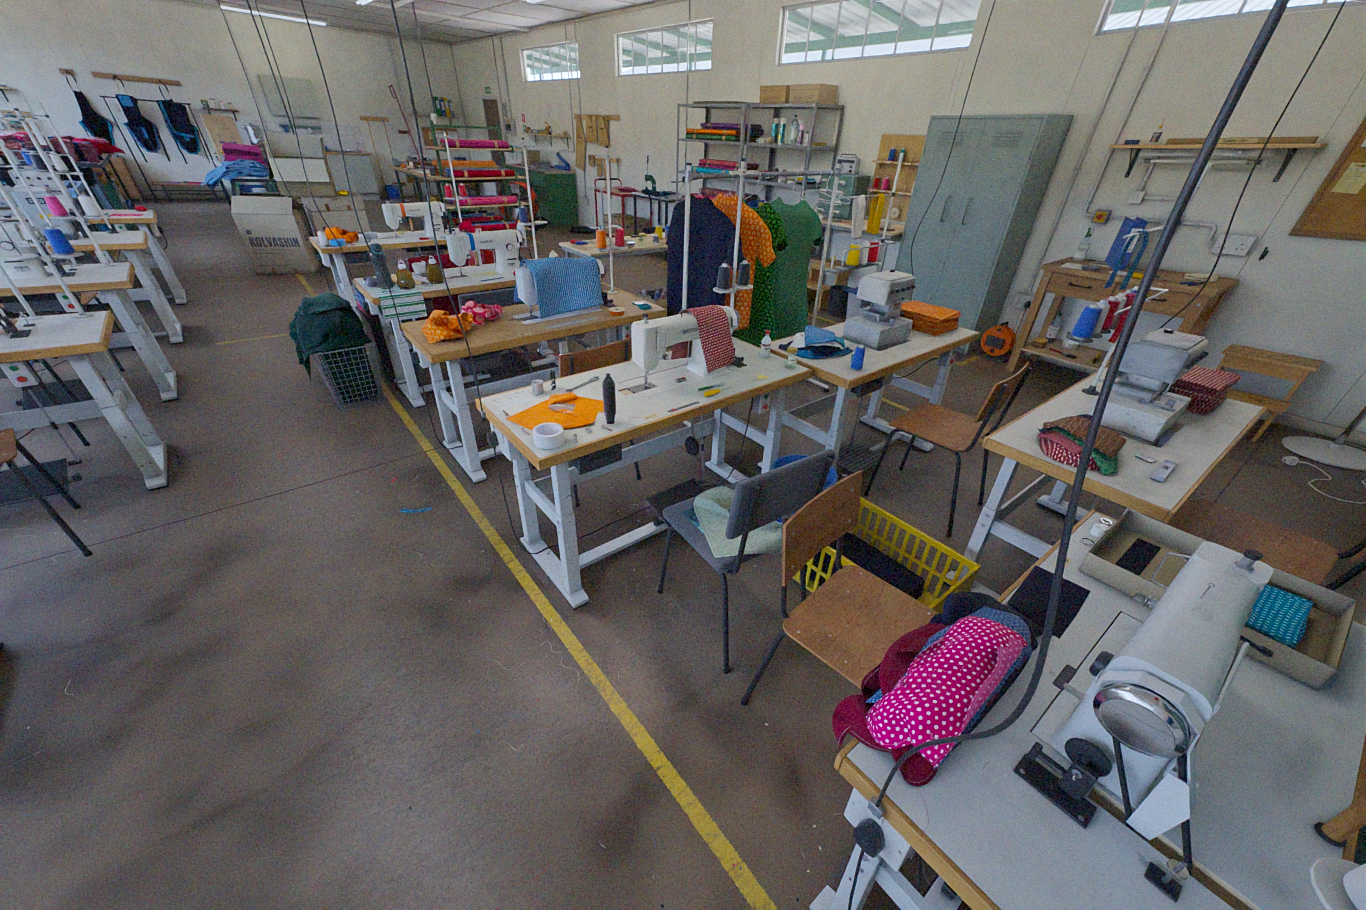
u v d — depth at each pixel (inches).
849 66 209.11
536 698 71.70
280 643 78.09
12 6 347.51
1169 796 31.13
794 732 68.77
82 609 82.98
